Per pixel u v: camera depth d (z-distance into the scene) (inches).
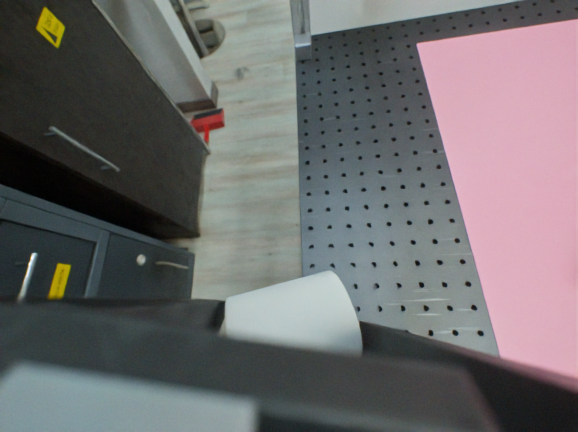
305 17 15.05
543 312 9.94
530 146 12.24
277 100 55.90
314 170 13.68
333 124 14.49
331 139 14.17
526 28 14.60
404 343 3.02
